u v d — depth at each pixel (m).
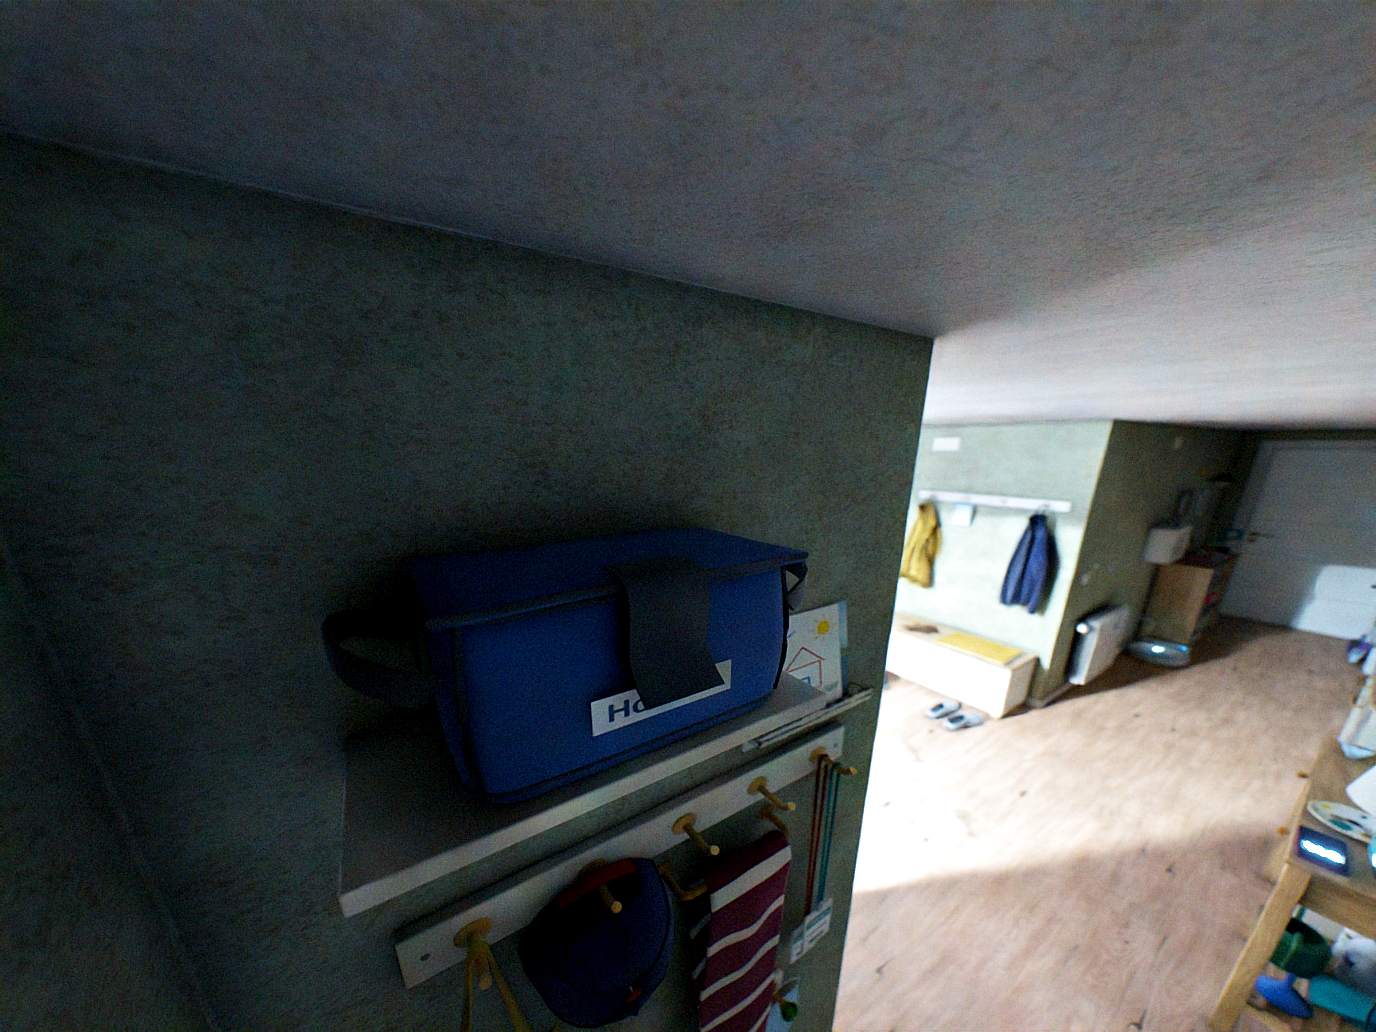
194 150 0.214
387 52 0.160
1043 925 1.563
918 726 2.672
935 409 1.734
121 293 0.228
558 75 0.170
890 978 1.408
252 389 0.261
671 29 0.152
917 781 2.234
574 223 0.284
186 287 0.239
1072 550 2.581
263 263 0.251
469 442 0.328
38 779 0.223
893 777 2.261
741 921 0.548
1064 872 1.757
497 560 0.299
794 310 0.455
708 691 0.312
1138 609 3.649
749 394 0.450
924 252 0.326
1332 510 3.828
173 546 0.260
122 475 0.243
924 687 3.103
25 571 0.233
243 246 0.246
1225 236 0.301
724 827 0.599
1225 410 1.783
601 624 0.262
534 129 0.199
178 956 0.306
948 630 3.157
